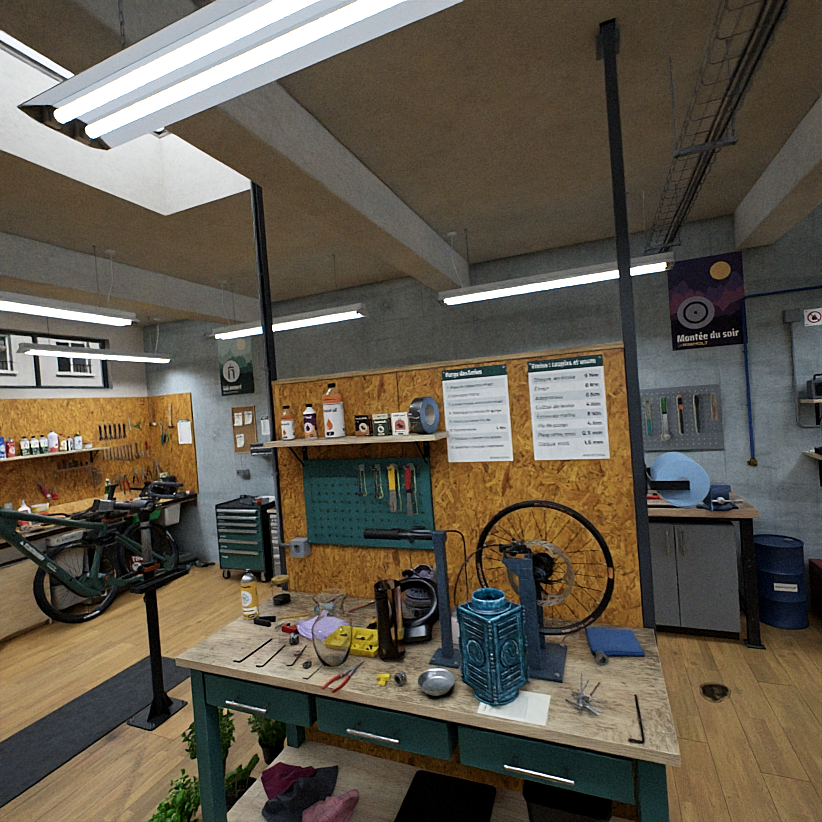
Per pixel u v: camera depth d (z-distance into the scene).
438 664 1.468
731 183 2.959
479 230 3.446
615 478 1.626
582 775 1.156
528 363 1.723
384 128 2.095
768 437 3.463
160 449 5.893
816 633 3.094
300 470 2.138
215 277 4.100
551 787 1.536
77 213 2.692
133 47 0.924
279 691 1.512
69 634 3.938
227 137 1.614
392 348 4.614
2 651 3.721
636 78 1.886
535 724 1.175
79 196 2.498
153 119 1.157
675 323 3.662
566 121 2.147
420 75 1.775
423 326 4.479
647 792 1.100
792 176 2.430
